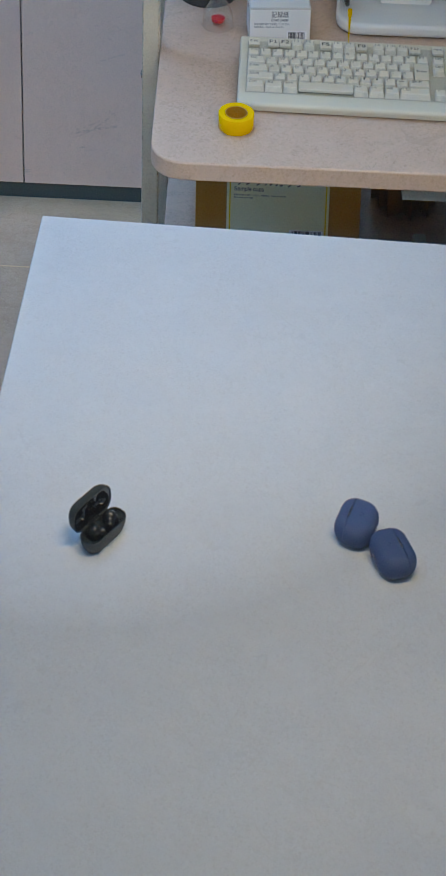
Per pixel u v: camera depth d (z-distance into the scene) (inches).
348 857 70.91
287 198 126.51
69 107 170.06
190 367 95.34
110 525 84.76
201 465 89.21
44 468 89.12
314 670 78.58
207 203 127.22
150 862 70.80
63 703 77.23
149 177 122.71
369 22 120.65
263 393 93.58
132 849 71.29
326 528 85.60
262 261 102.93
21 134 171.49
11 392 93.82
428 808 72.74
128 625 80.77
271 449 90.11
